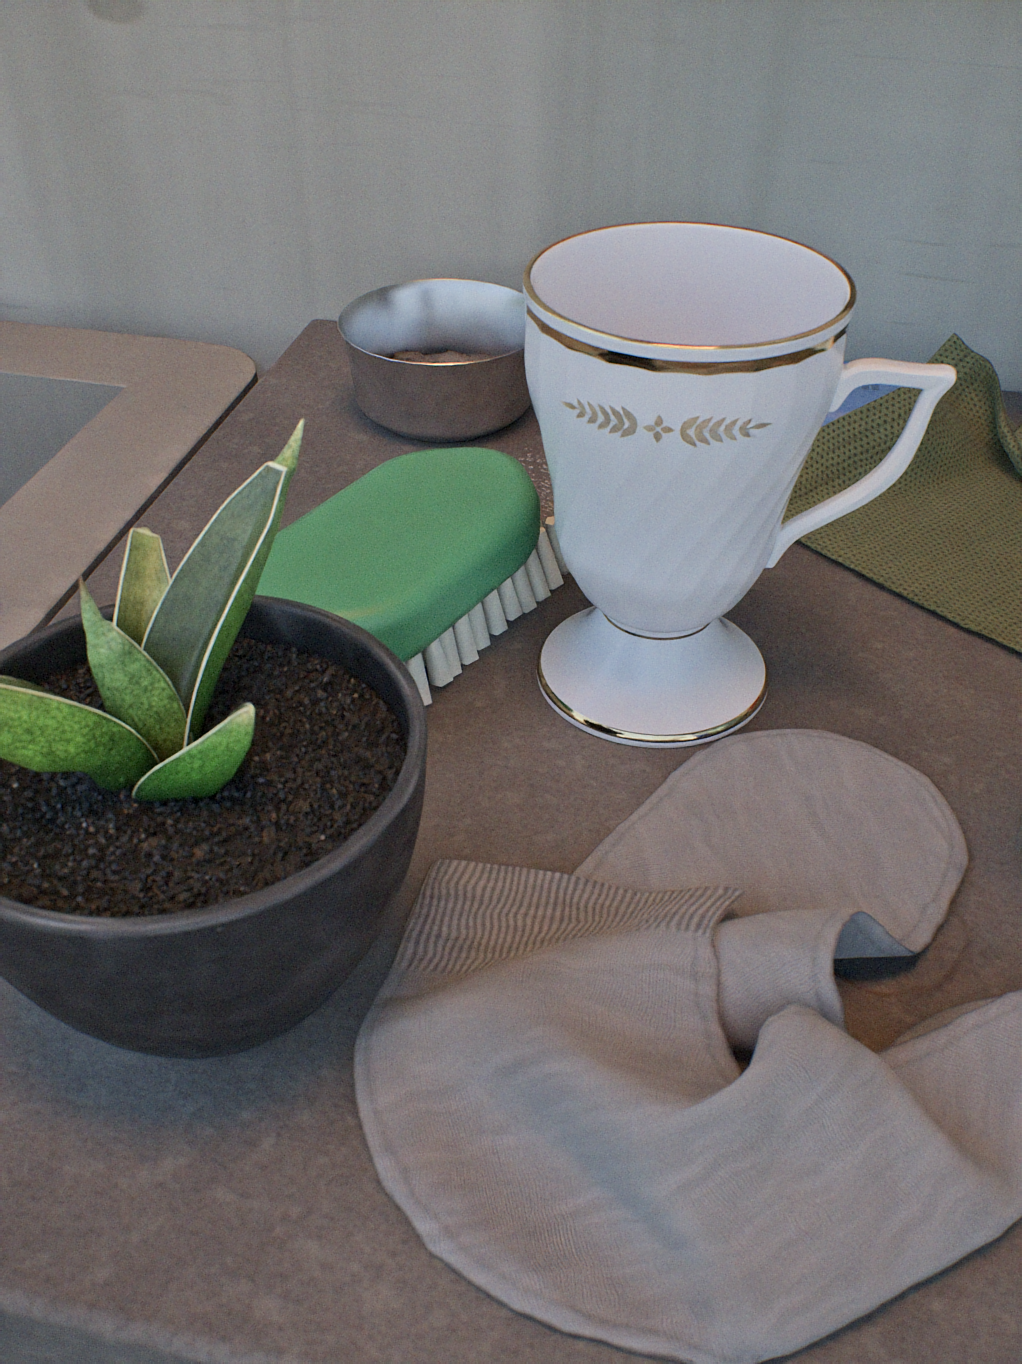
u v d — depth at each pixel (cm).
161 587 30.1
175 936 24.0
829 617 44.4
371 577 38.2
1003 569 46.1
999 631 43.3
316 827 27.3
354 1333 25.7
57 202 63.3
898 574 45.8
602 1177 27.2
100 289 65.7
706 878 34.3
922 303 56.9
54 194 63.1
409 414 52.4
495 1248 26.6
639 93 54.3
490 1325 25.8
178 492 50.6
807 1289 25.2
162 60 57.9
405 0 54.1
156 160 60.8
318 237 61.3
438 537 39.9
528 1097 28.2
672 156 55.5
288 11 55.5
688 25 52.3
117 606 29.4
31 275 66.1
